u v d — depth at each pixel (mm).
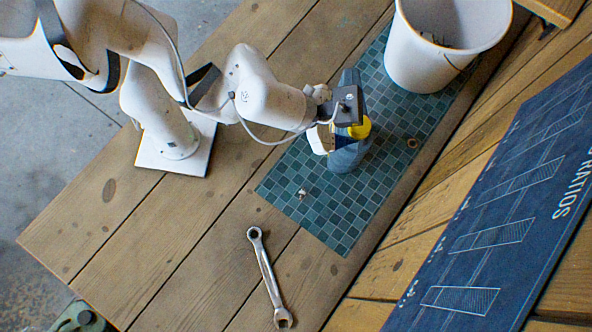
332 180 1107
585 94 401
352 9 1271
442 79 1097
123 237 1047
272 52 1220
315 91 783
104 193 1079
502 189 440
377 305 640
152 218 1063
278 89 656
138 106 812
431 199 820
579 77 456
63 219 1056
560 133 392
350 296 963
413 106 1178
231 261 1038
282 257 1044
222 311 1002
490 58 1234
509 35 1260
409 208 1014
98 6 550
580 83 439
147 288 1013
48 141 2014
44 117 2050
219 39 1225
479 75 1216
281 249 1050
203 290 1015
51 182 1955
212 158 1116
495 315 284
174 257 1036
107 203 1071
